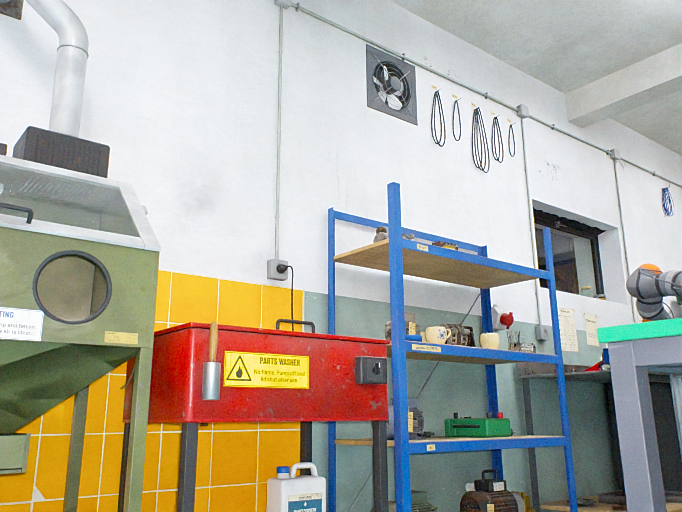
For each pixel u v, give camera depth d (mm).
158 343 1954
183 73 2716
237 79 2890
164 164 2570
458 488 3226
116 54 2539
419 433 2719
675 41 4132
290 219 2912
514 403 3648
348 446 2851
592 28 3983
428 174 3595
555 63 4370
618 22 3926
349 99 3320
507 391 3631
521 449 3601
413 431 2703
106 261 1723
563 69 4446
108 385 2246
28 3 2192
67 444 2122
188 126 2677
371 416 2135
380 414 2162
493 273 3255
